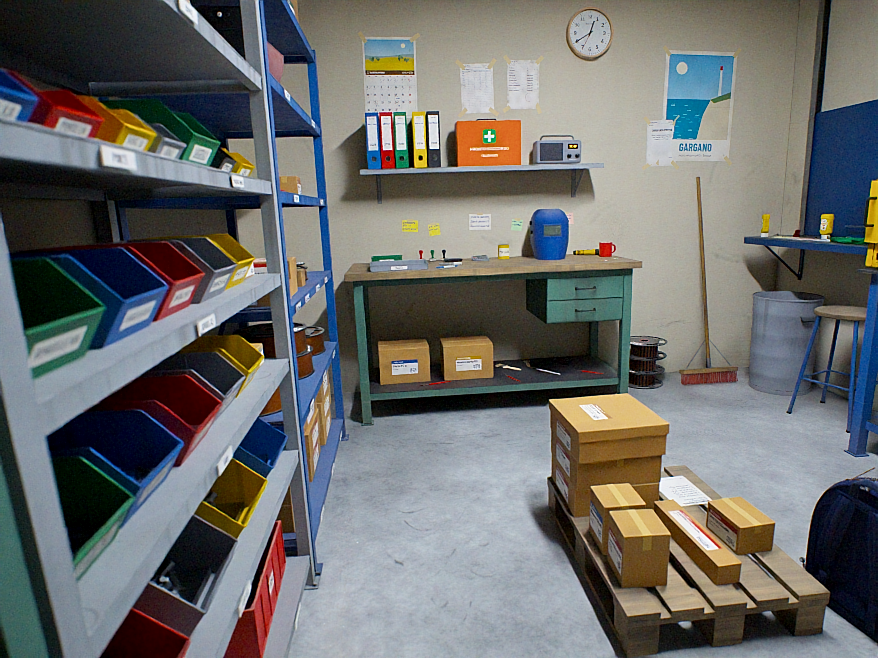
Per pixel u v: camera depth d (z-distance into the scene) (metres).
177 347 0.832
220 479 1.345
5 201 1.170
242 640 1.325
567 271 3.119
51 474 0.512
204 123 2.344
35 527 0.484
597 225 3.708
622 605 1.488
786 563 1.630
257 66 1.465
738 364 4.036
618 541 1.569
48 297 0.652
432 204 3.570
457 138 3.319
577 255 3.604
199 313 0.955
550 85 3.483
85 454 0.730
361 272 3.028
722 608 1.475
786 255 3.800
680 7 3.458
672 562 1.840
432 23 3.337
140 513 0.796
